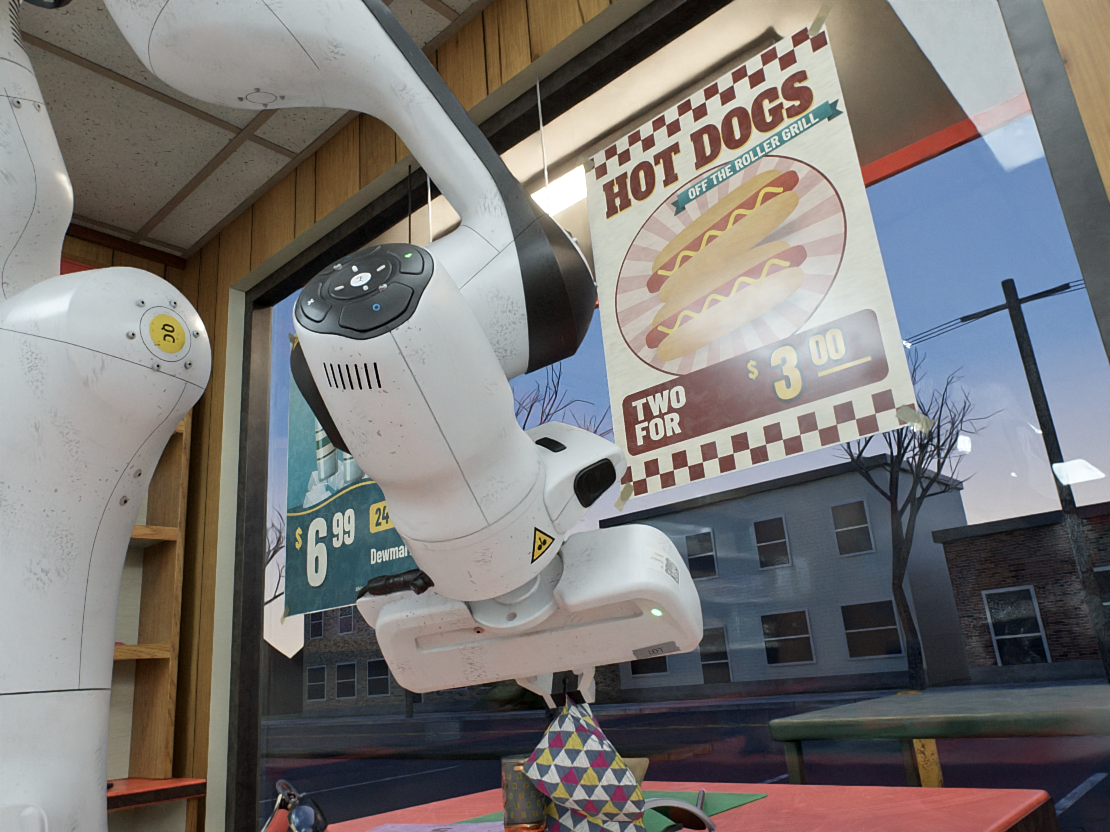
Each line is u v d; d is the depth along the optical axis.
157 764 1.878
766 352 1.135
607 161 1.411
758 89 1.222
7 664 0.430
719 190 1.238
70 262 2.171
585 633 0.483
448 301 0.373
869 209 1.068
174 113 1.845
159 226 2.272
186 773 1.901
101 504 0.474
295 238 1.995
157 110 1.831
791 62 1.190
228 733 1.890
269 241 2.088
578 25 1.419
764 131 1.201
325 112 1.881
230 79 0.461
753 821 0.724
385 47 0.464
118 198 2.133
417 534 0.415
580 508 0.458
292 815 0.700
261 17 0.440
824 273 1.096
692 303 1.236
